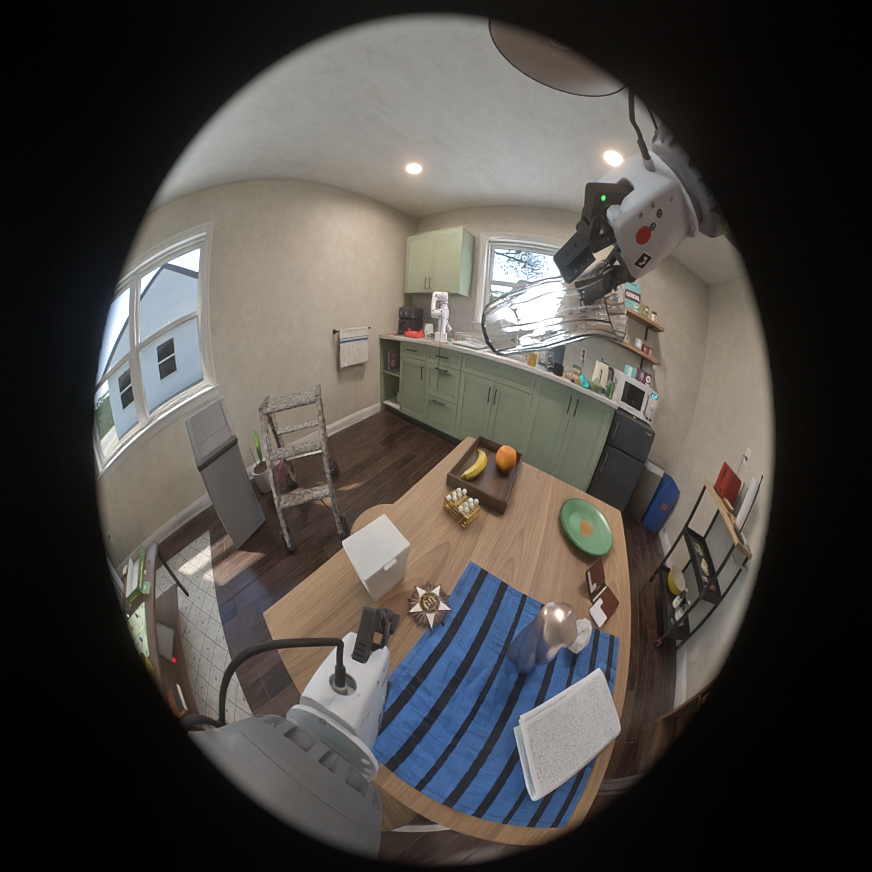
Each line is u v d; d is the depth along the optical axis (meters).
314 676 0.082
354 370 2.344
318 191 1.095
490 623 0.298
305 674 0.179
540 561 0.400
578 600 0.307
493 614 0.312
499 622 0.298
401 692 0.199
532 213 1.425
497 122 0.488
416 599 0.327
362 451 2.088
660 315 0.915
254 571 0.853
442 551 0.424
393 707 0.177
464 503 0.485
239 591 0.698
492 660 0.243
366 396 2.629
